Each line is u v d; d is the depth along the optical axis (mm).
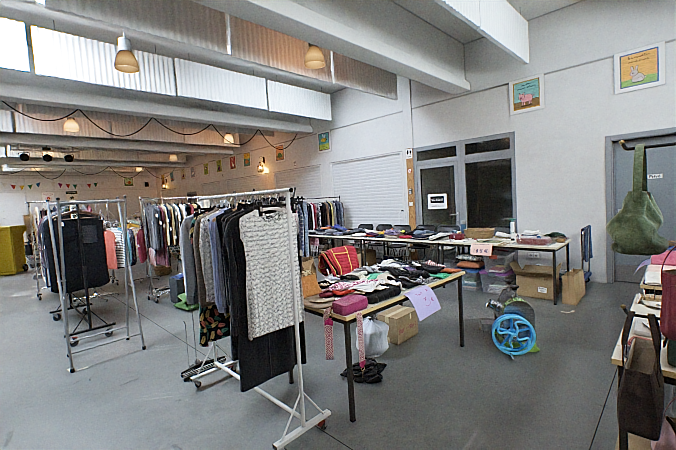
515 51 4926
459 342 3469
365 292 2544
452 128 6659
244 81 6793
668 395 2422
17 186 14705
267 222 2238
